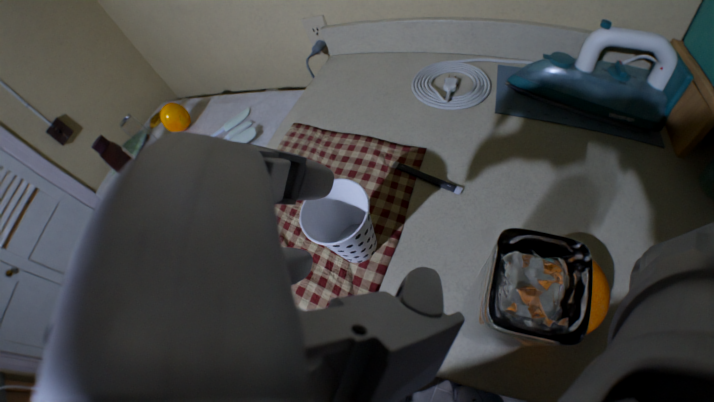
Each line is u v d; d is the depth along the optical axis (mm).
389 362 51
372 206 368
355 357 53
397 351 52
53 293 729
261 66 785
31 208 633
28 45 493
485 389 219
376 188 381
